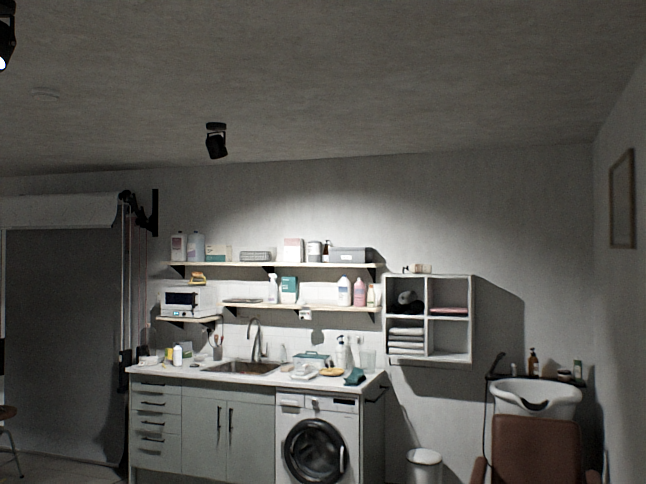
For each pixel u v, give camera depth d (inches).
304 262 172.32
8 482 169.78
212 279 184.97
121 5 63.21
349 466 143.61
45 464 183.91
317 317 171.82
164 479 166.02
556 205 149.43
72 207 187.36
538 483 118.95
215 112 113.35
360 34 71.86
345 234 169.49
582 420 146.39
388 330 157.10
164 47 76.50
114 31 70.82
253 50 77.69
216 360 176.26
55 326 194.30
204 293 176.10
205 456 158.46
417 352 151.58
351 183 169.12
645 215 79.65
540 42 74.68
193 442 159.88
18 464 172.59
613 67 85.05
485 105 107.83
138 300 194.91
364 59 81.43
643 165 80.81
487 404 154.58
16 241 201.07
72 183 205.81
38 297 197.20
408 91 98.14
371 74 88.49
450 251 158.73
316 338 171.81
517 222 152.73
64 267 193.35
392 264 164.38
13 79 91.01
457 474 157.01
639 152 83.71
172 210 190.77
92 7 63.73
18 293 200.33
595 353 143.54
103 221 180.64
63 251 193.63
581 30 70.54
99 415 187.22
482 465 117.87
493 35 72.21
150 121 121.41
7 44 61.11
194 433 159.82
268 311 177.51
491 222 155.05
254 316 179.09
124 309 184.26
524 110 111.77
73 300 191.77
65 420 192.06
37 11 64.80
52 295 195.01
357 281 163.35
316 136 137.91
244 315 180.32
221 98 102.70
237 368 175.67
